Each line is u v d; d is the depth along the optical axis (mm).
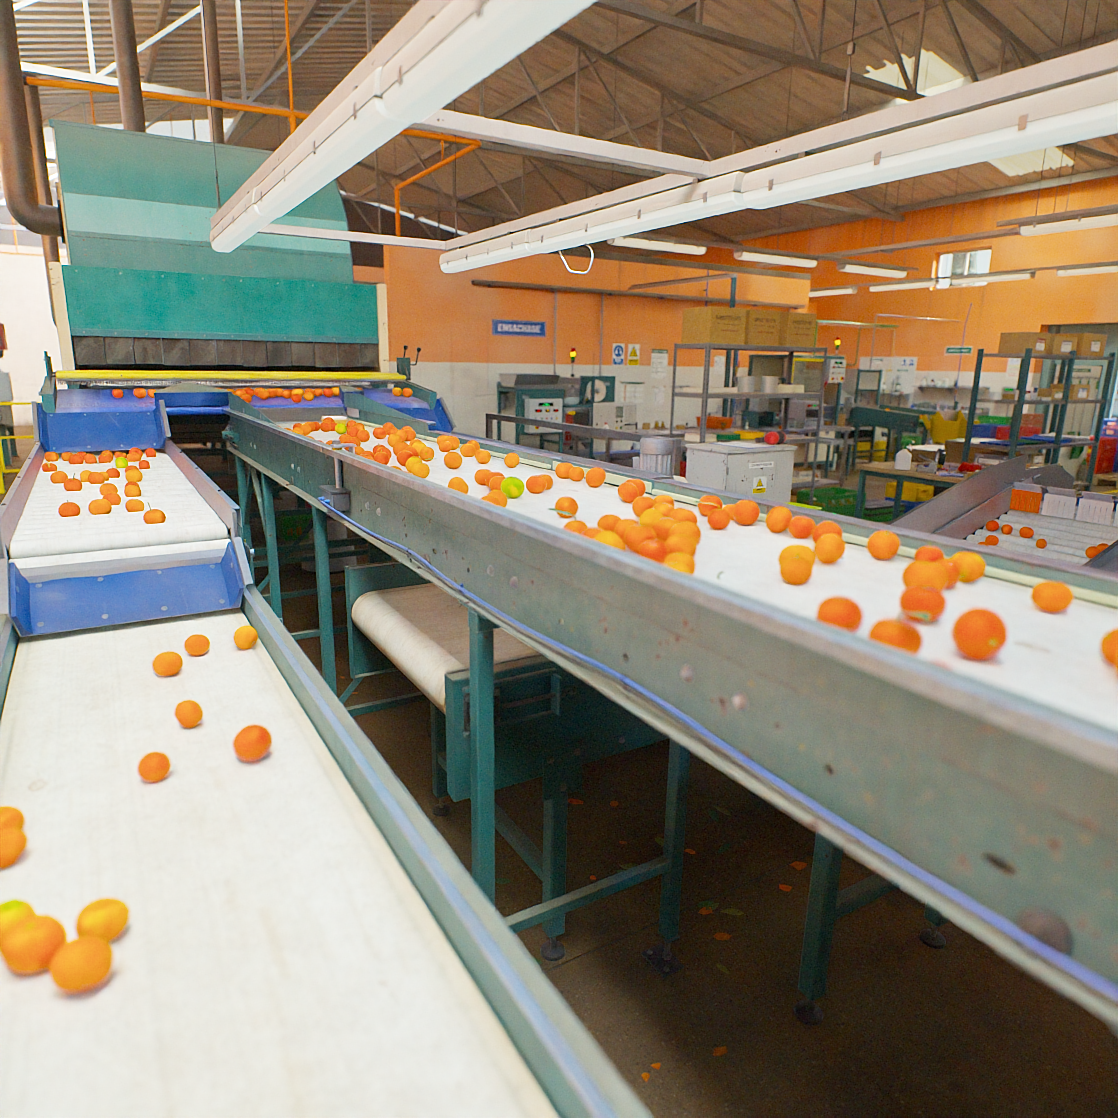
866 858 769
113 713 1485
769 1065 1791
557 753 1936
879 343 15449
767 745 918
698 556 1427
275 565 3504
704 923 2249
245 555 2079
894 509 6528
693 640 1015
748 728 943
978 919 684
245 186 2749
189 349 6938
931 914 2160
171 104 12801
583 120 13378
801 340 7066
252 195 2540
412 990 841
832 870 1801
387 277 9022
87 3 7773
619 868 2490
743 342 6699
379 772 1174
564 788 1964
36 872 1022
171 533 2184
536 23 1047
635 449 11379
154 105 12767
